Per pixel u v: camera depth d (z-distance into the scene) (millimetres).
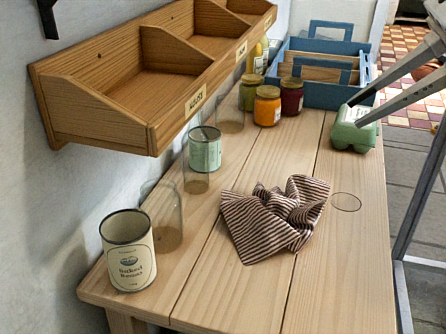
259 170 885
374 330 548
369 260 660
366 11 2238
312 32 1513
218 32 866
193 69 652
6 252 463
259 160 921
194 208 767
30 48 442
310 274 631
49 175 513
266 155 941
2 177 437
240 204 697
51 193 523
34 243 509
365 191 825
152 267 597
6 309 481
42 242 524
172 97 579
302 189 771
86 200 608
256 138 1016
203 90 569
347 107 1007
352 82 1282
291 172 881
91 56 530
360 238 704
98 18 552
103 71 564
